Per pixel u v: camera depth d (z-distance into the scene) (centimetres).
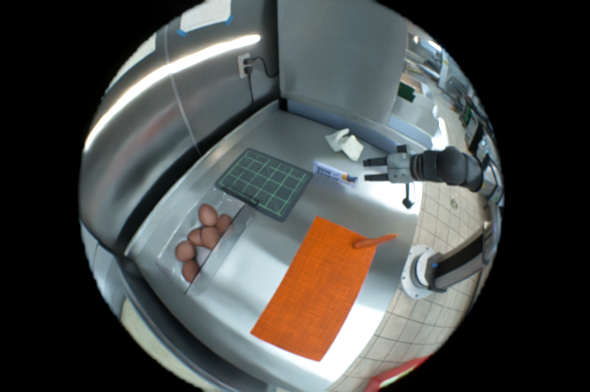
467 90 286.1
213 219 48.2
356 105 70.5
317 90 75.3
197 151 67.3
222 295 44.4
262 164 69.5
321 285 46.4
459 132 247.6
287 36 57.5
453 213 144.0
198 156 69.1
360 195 62.2
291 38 57.7
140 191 48.7
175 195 58.6
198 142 65.5
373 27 36.1
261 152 73.1
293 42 59.3
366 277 47.0
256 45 59.0
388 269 47.8
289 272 48.6
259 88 79.0
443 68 329.6
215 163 70.8
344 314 41.4
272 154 72.7
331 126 88.8
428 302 99.2
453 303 89.2
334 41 50.8
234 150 74.6
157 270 46.3
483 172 19.2
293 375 30.6
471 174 20.8
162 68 33.0
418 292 102.8
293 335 38.5
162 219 56.4
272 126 83.0
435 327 81.1
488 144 124.0
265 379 29.3
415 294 102.4
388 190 63.4
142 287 43.7
